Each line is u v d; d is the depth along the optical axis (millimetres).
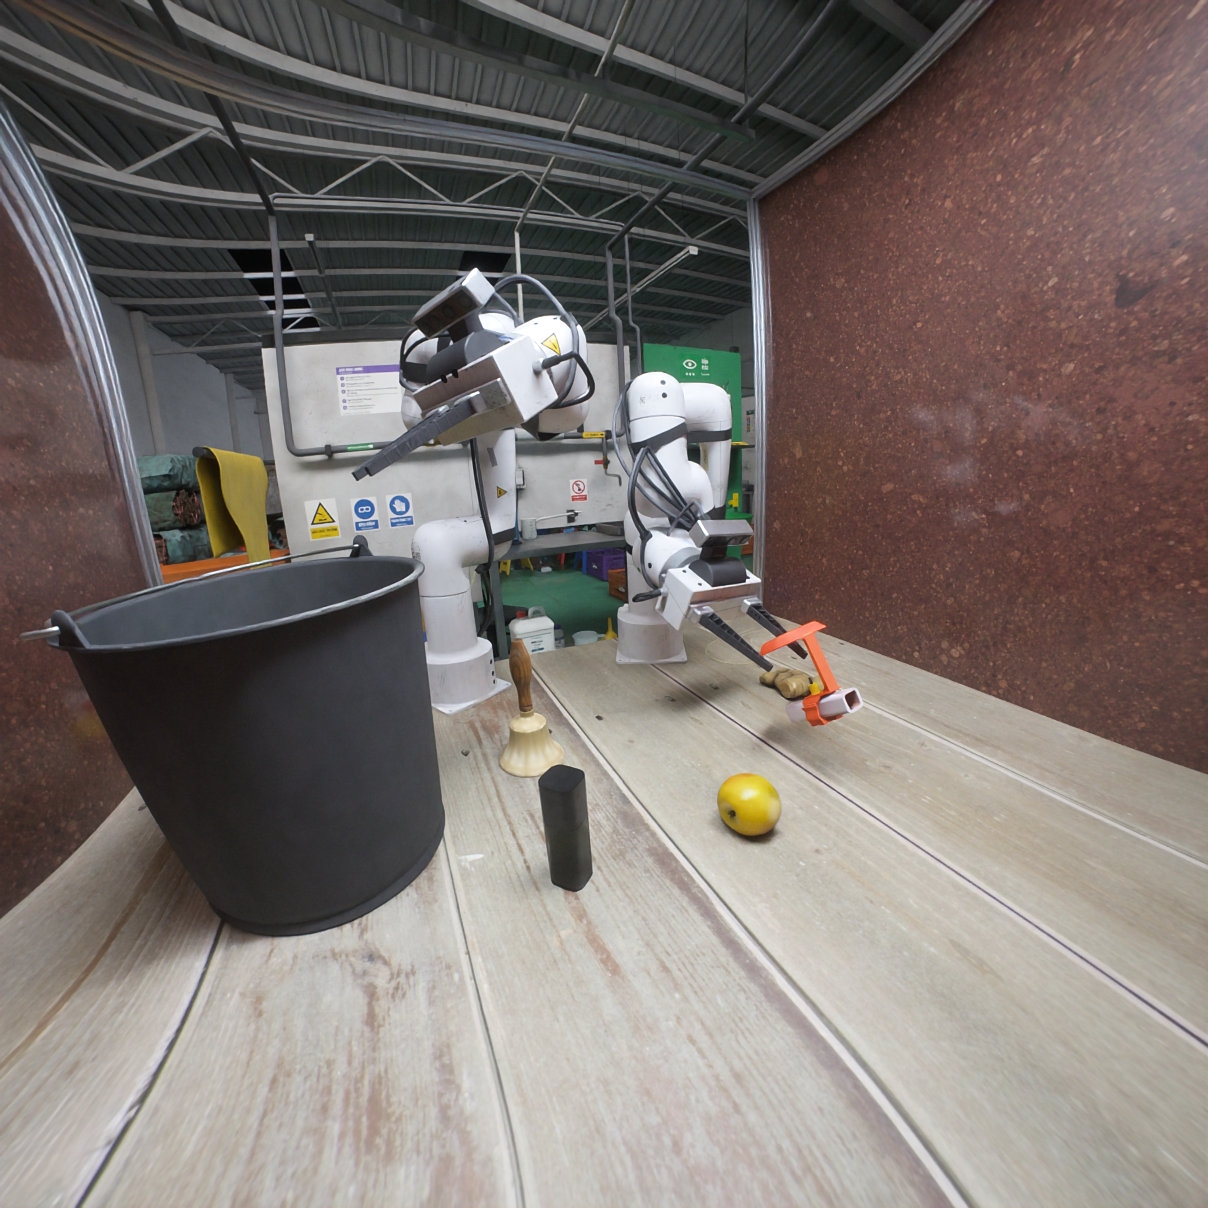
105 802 446
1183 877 311
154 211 5813
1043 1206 179
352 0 793
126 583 561
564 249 8994
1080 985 247
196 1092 222
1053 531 521
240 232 6577
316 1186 189
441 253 8626
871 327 713
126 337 8266
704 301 12468
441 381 401
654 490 632
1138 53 404
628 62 4114
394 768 357
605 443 2231
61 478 454
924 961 277
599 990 289
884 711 627
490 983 295
